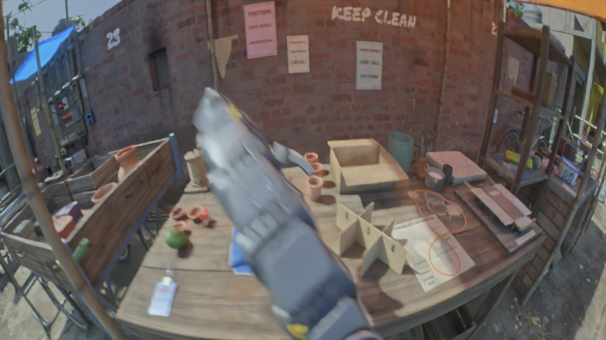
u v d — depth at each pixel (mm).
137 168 879
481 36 1606
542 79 440
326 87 1876
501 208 594
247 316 473
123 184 764
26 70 743
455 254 545
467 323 849
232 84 1803
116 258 683
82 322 856
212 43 1556
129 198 804
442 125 2080
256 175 161
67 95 1460
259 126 1990
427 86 1891
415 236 642
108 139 1848
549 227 697
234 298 515
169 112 1838
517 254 459
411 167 1045
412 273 527
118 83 1614
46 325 707
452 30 1618
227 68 1737
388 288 504
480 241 559
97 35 1336
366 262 539
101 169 963
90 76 1498
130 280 1390
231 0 1485
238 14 1547
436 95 1928
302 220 149
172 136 1210
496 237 539
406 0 1527
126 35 1432
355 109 1978
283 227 147
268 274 137
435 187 834
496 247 516
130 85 1654
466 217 672
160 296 491
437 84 1877
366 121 2036
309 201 864
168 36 1531
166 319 442
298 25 1630
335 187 937
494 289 694
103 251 593
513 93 673
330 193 901
